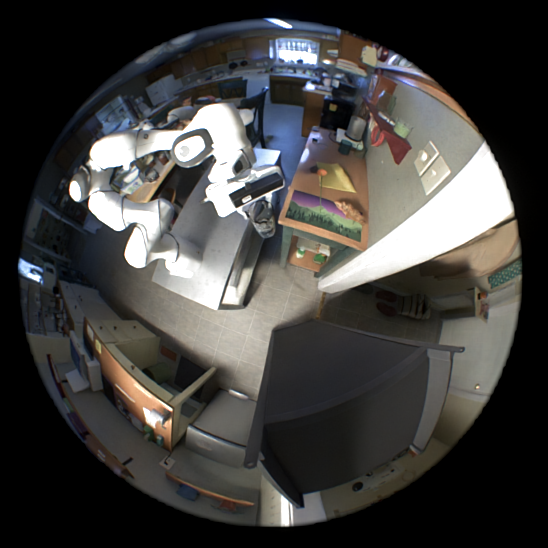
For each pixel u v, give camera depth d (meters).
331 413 0.158
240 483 0.307
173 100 1.322
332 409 0.160
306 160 0.700
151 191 0.744
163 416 0.407
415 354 0.175
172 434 0.442
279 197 1.440
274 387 0.284
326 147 0.731
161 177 0.768
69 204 1.046
